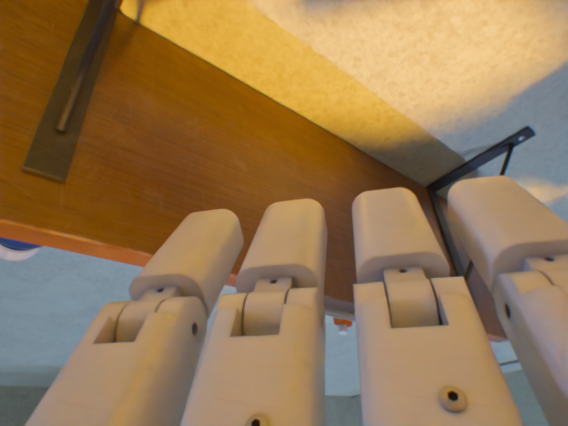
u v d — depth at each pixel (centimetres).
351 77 36.6
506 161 45.6
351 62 35.2
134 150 24.0
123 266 66.1
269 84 36.6
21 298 74.1
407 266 5.8
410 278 5.5
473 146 46.5
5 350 101.7
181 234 7.9
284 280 6.1
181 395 5.3
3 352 103.0
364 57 34.8
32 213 18.3
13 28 22.6
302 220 7.4
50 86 22.3
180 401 5.3
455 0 31.0
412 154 47.0
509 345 147.9
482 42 34.4
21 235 18.5
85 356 5.1
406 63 35.7
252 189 29.4
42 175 19.5
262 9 30.4
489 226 6.1
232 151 30.1
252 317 5.3
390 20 32.0
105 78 25.3
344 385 201.0
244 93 35.1
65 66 23.3
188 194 25.1
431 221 48.4
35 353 106.4
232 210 27.0
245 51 33.4
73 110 21.0
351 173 40.9
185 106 29.1
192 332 6.0
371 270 5.9
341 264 32.1
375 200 7.7
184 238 7.7
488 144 46.4
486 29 33.4
